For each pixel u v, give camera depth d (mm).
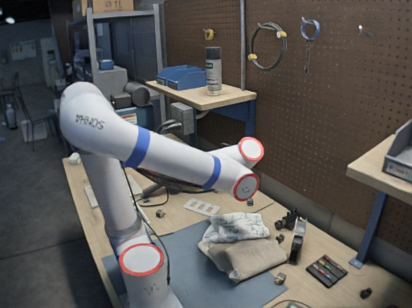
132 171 1537
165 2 1754
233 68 1291
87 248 2085
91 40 1694
